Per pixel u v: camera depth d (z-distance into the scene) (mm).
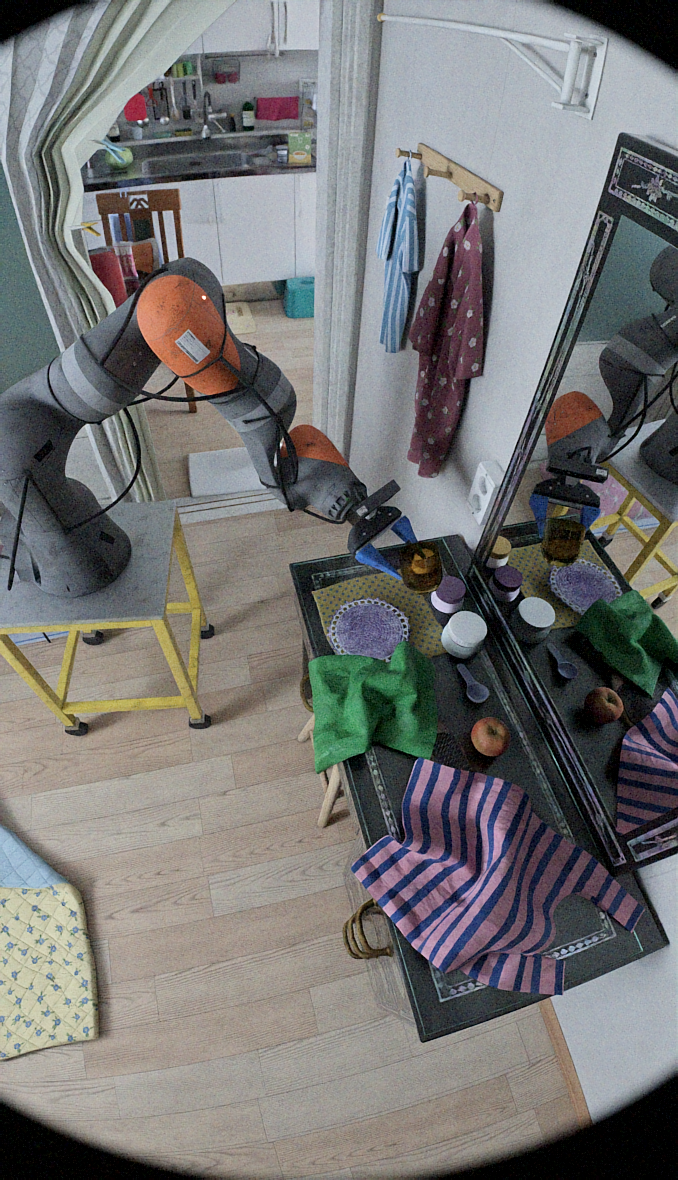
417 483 1543
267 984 1283
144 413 1785
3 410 920
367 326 1716
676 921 752
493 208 895
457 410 1165
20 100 1032
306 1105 1110
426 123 1063
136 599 1210
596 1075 1002
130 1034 1195
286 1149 1041
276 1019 1233
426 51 978
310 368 3047
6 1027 1163
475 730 939
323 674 1055
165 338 767
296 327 3347
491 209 902
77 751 1655
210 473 2461
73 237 1380
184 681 1437
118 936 1339
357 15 1082
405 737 946
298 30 2570
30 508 1002
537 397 834
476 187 929
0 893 1374
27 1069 1113
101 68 1037
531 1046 1186
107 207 2345
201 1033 1206
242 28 2505
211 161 3142
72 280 1395
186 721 1729
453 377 1103
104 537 1194
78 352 848
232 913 1388
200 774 1623
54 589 1197
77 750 1657
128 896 1403
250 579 2094
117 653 1879
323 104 1293
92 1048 1166
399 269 1267
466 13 804
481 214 956
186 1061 1164
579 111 627
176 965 1302
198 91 2924
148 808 1555
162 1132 1051
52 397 909
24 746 1657
